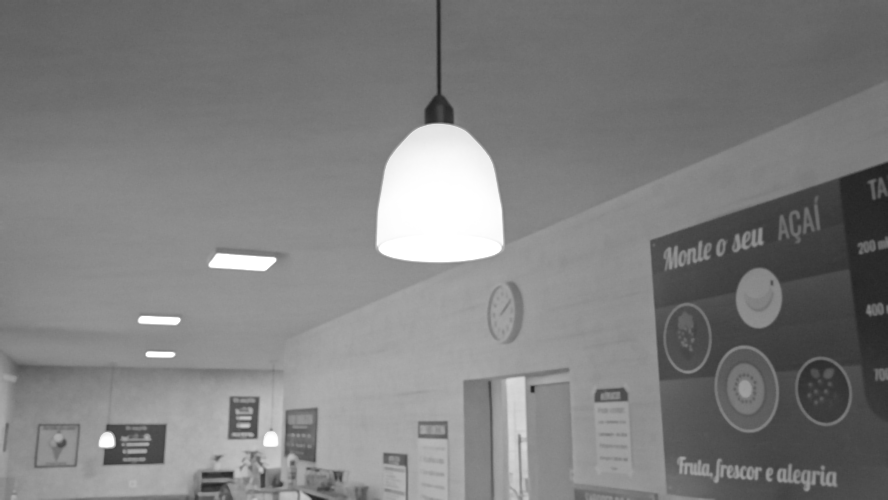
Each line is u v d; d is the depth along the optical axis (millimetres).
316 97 2021
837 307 2020
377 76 1901
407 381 4753
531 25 1662
